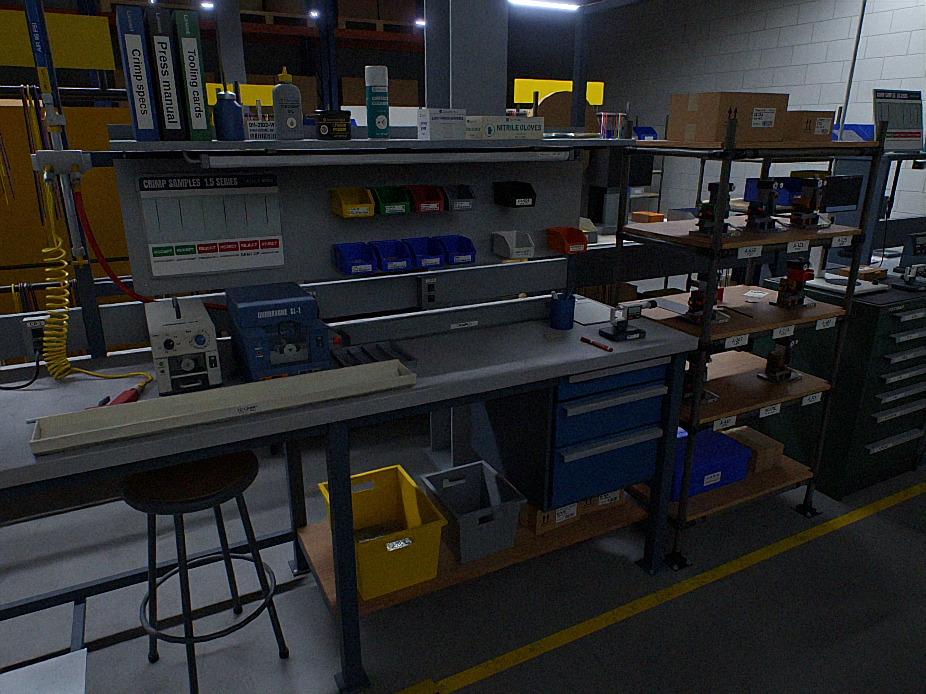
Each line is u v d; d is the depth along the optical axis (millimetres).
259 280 2029
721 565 2421
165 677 1920
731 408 2345
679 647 2037
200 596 2253
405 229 2206
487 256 2387
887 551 2505
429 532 1986
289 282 1892
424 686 1880
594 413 2065
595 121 4063
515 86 5141
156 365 1573
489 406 2348
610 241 3887
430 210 2084
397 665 1965
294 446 2229
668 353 2040
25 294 2483
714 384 2566
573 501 2163
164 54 1506
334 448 1627
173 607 2201
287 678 1917
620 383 2081
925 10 5784
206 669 1948
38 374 1755
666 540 2568
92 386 1674
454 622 2137
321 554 2177
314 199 2036
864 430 2769
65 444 1314
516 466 2231
